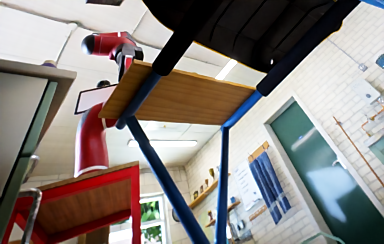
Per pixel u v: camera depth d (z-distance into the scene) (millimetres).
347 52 3118
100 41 811
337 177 2811
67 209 805
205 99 579
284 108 3687
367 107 2702
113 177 747
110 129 3319
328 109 3038
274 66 604
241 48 564
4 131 378
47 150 3112
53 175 3476
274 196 3086
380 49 2821
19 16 1977
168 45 406
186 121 608
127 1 2244
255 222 3248
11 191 327
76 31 2242
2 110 401
